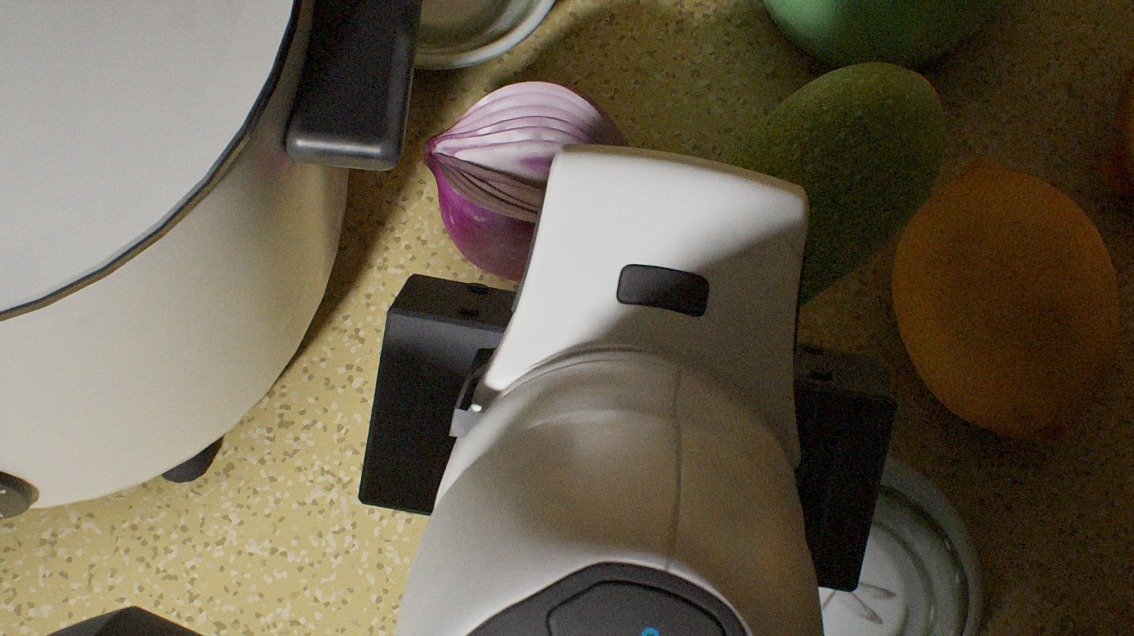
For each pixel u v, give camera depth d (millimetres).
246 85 533
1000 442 709
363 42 578
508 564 357
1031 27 772
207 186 527
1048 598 689
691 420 441
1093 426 713
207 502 690
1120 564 695
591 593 349
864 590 679
